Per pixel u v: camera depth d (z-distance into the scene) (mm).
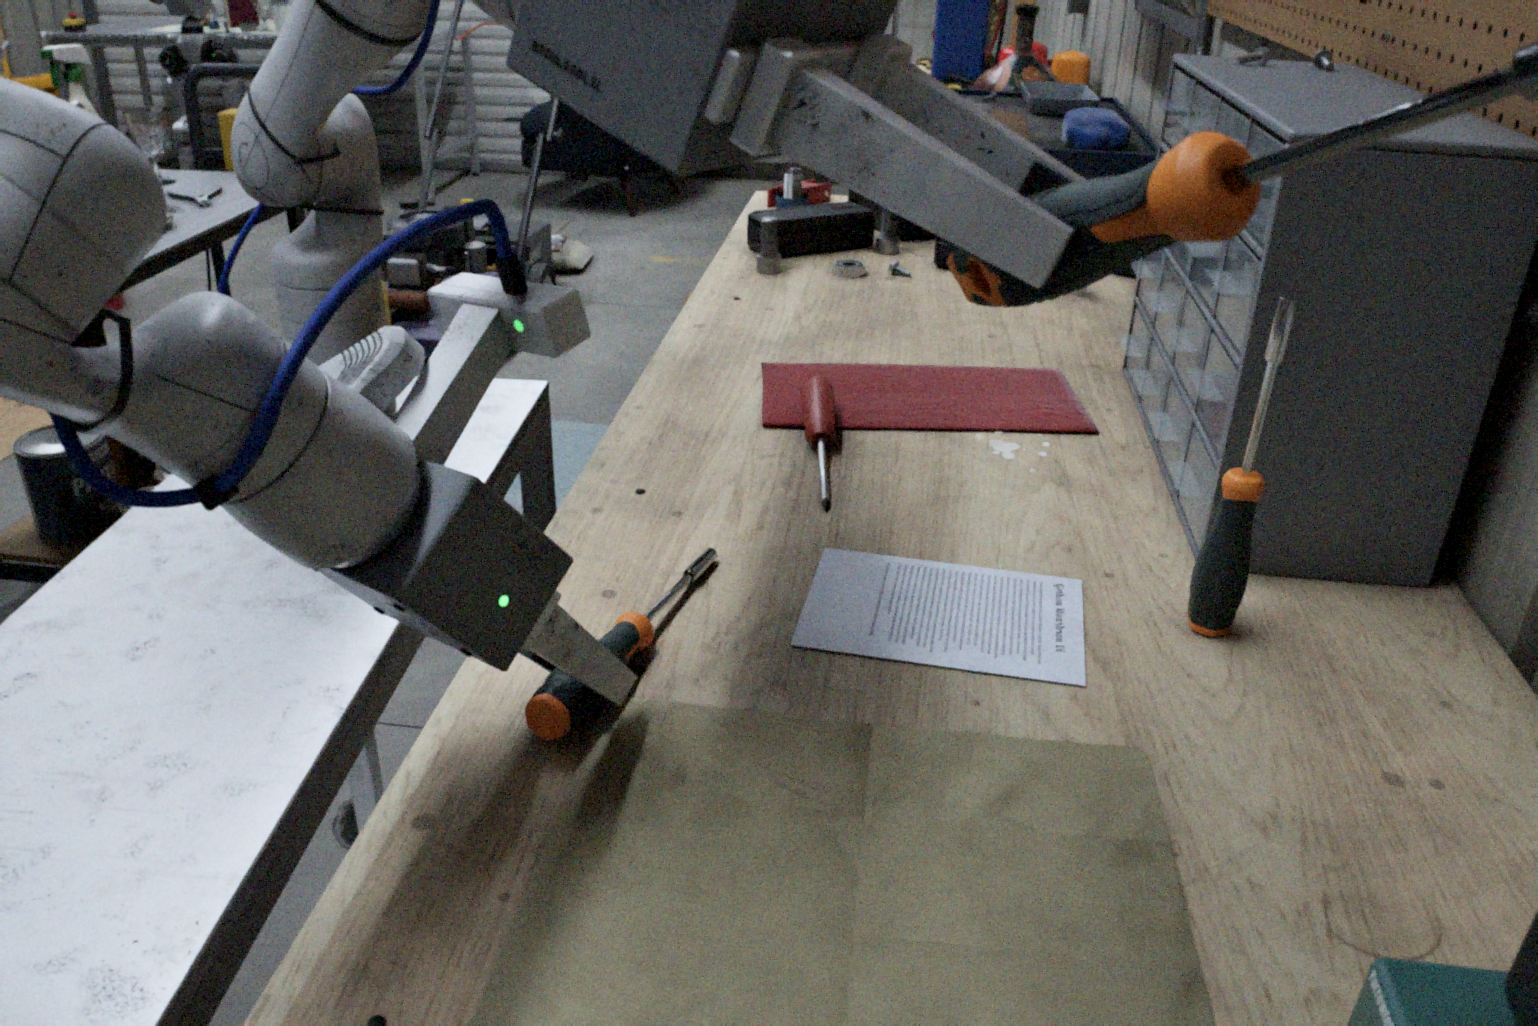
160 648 836
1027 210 337
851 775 625
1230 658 735
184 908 623
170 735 751
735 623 757
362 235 1028
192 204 2117
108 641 842
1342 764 645
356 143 992
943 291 1401
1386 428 768
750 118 359
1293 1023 492
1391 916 546
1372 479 785
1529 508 740
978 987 505
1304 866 575
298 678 810
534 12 375
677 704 677
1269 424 777
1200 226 304
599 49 367
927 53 5710
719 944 523
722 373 1146
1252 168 294
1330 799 619
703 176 6122
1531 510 737
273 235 4953
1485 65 787
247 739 750
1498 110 766
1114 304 1376
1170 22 1951
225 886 639
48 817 680
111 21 6060
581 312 552
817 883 556
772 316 1302
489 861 567
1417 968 443
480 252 3701
